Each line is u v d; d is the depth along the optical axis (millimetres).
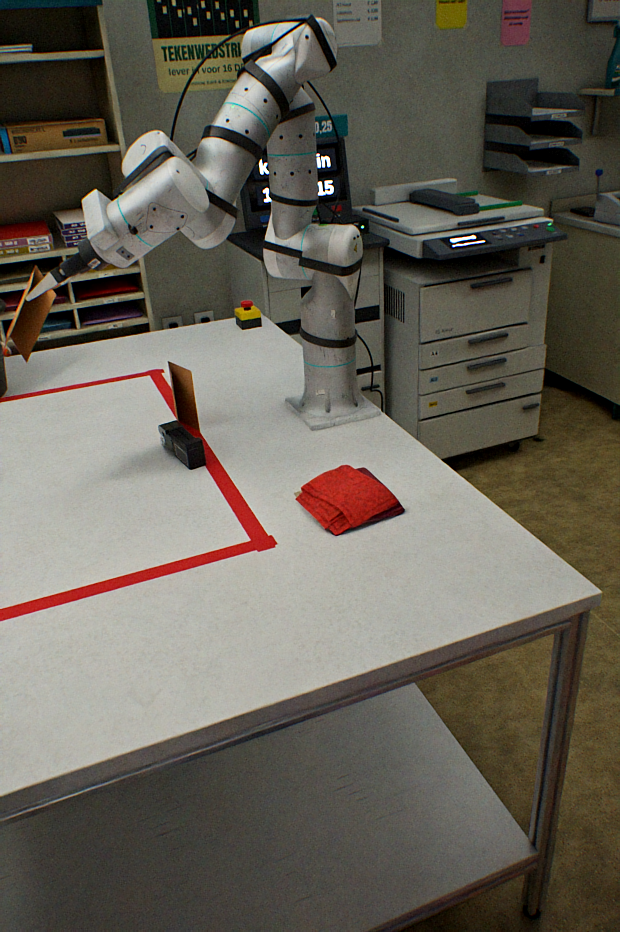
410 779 1651
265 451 1675
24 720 1018
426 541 1335
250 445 1705
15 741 987
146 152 1270
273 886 1455
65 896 1461
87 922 1414
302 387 1986
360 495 1399
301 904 1421
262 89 1377
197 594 1238
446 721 2081
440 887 1435
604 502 3013
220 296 3269
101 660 1113
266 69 1381
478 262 3033
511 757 1964
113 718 1013
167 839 1556
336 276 1636
